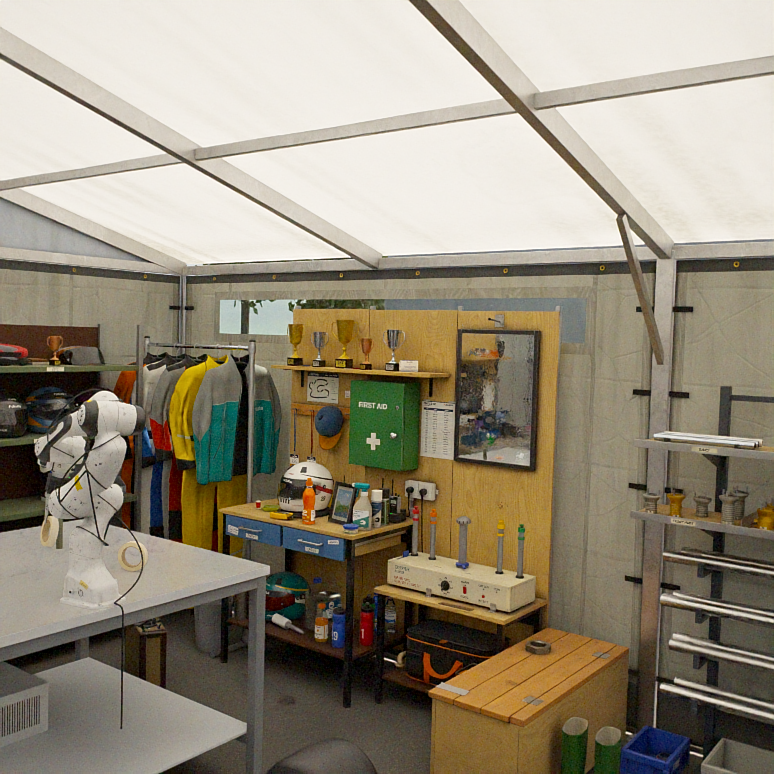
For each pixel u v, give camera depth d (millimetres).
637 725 4034
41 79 3244
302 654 4996
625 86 2630
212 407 4886
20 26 3064
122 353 5591
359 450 4719
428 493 4583
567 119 3006
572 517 4272
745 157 2983
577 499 4257
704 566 3587
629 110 2833
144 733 3445
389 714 4231
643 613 4004
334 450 5026
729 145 2923
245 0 2612
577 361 4213
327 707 4290
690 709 3912
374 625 4650
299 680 4617
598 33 2446
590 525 4193
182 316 5904
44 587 3096
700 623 3565
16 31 3111
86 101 3372
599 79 2684
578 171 3177
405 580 4316
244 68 3008
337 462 5014
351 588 4266
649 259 3954
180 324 5918
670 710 3961
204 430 4838
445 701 3358
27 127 3933
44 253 5090
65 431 2996
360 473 4913
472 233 4277
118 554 3339
